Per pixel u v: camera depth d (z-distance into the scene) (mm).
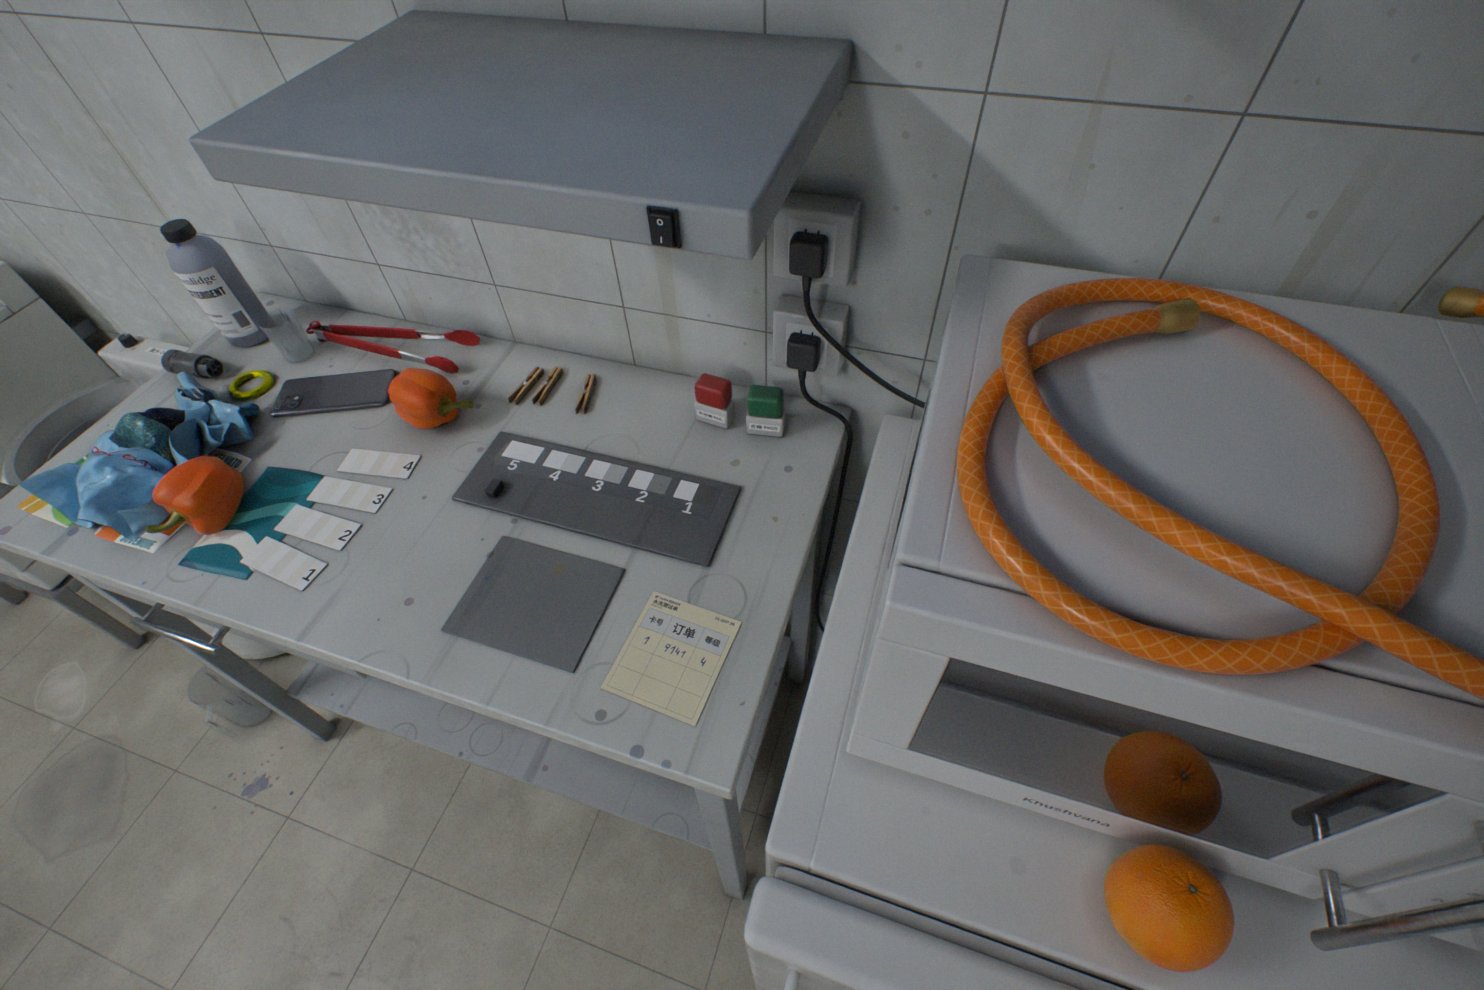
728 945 1219
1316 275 620
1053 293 508
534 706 682
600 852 1322
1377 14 482
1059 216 654
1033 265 569
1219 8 506
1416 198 554
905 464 792
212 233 1087
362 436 933
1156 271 663
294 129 531
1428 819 368
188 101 896
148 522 822
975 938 517
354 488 871
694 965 1202
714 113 514
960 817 555
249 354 1057
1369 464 423
